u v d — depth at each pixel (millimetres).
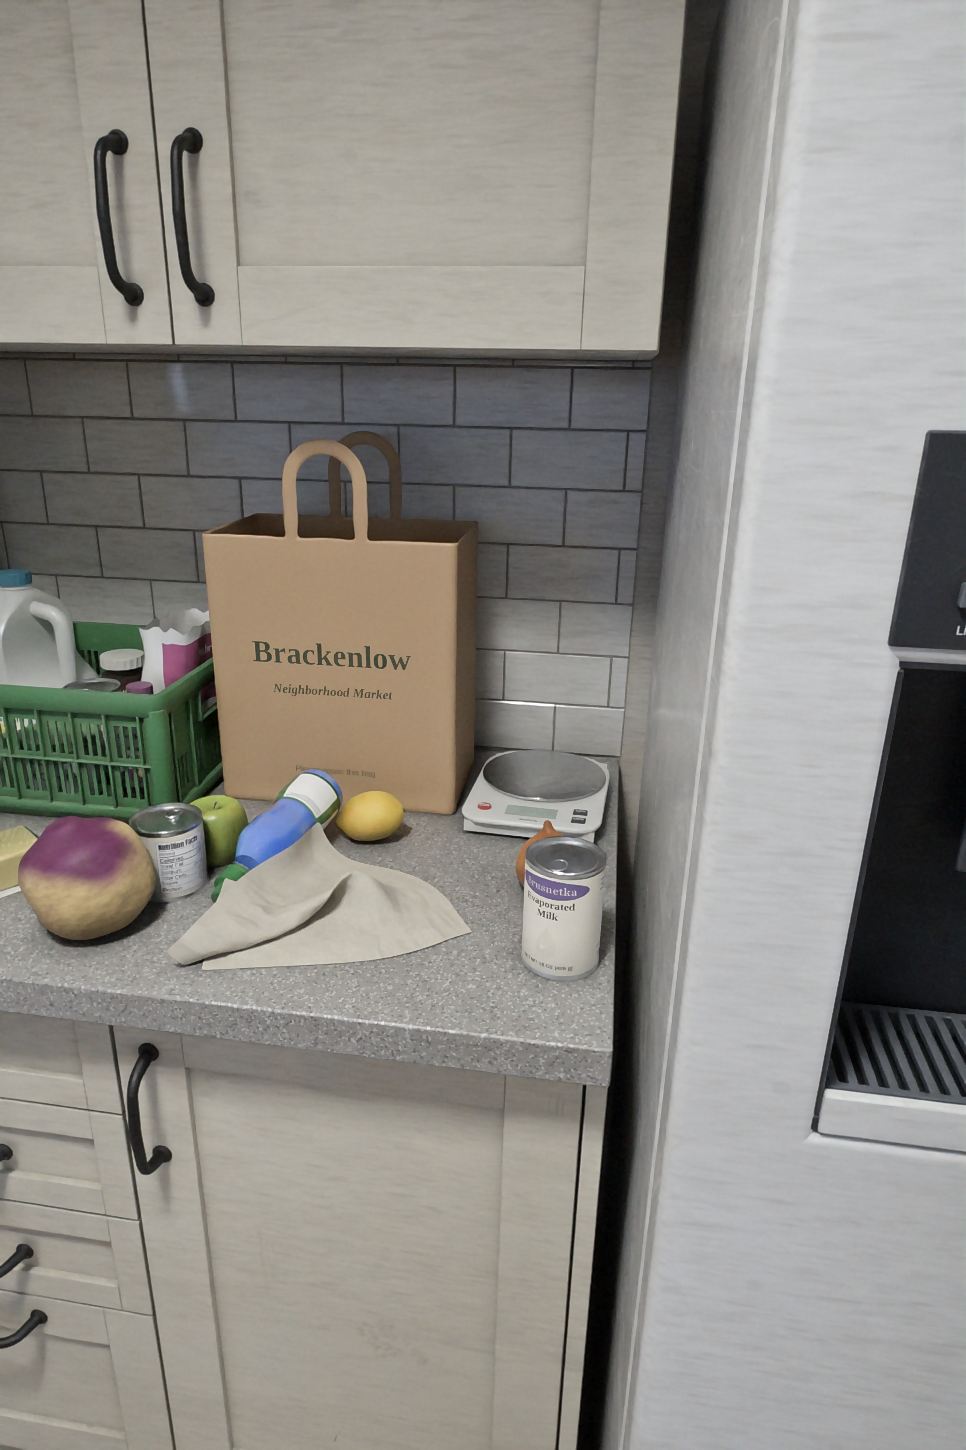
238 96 823
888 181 388
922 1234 578
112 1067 898
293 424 1243
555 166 803
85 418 1286
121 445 1291
